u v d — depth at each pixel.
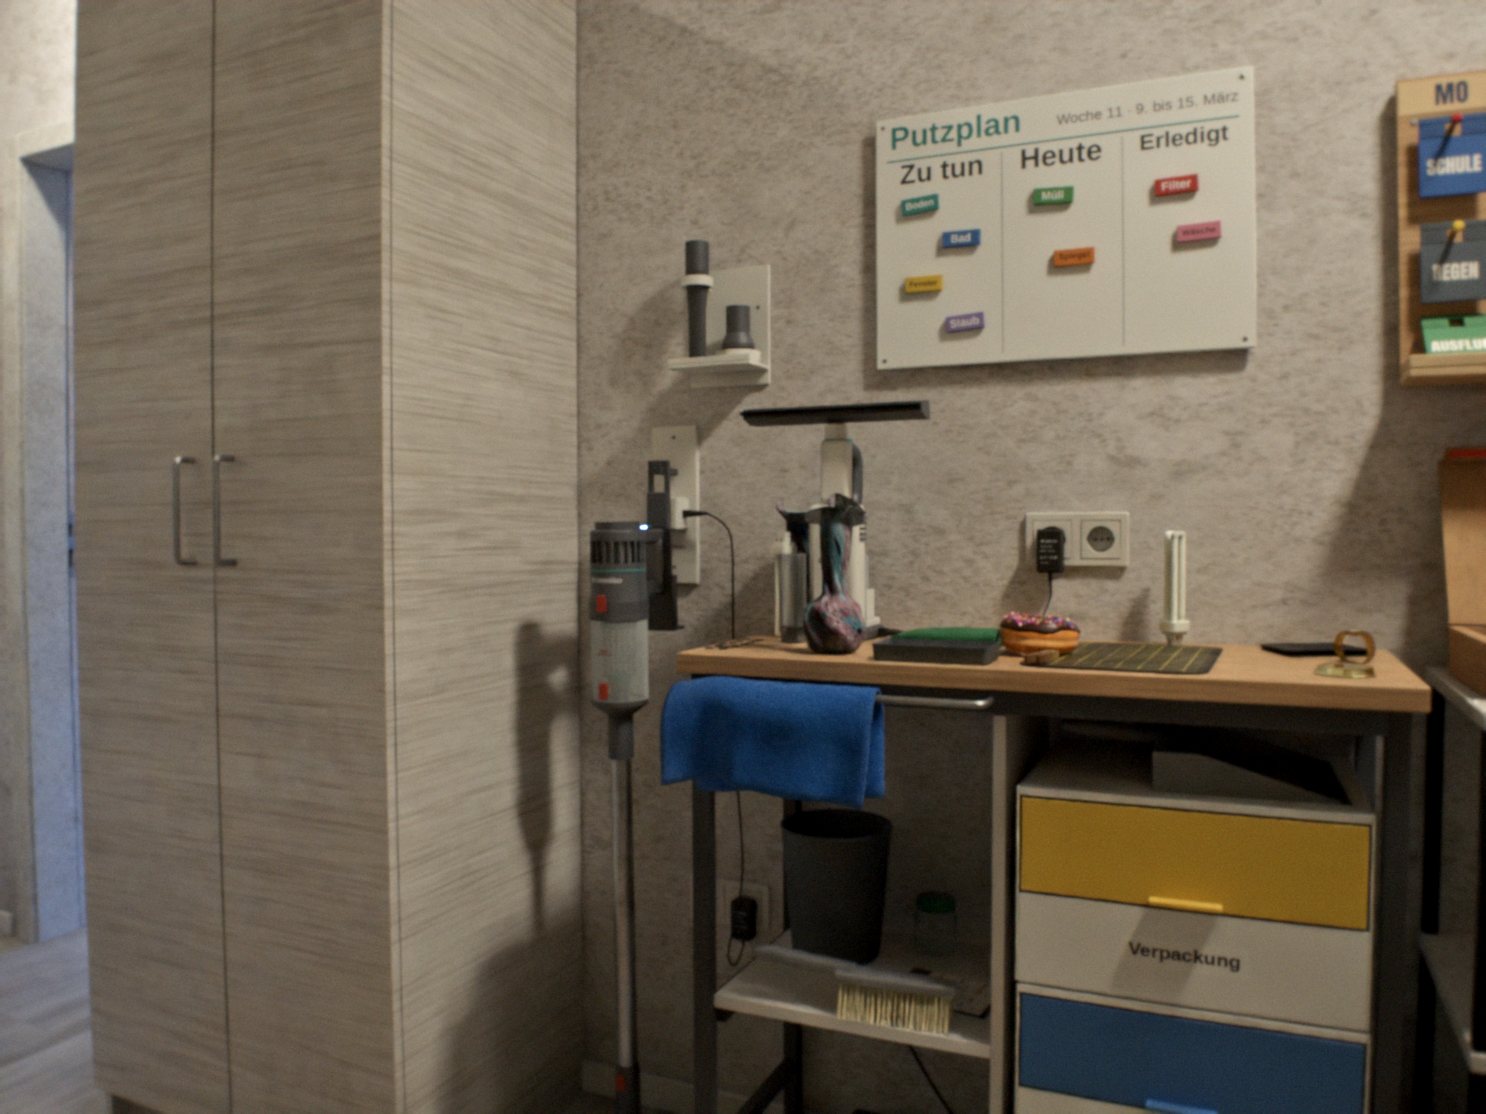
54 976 2.496
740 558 1.871
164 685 1.743
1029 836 1.318
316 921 1.617
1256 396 1.535
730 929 1.895
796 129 1.811
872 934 1.615
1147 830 1.262
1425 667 1.443
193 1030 1.738
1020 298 1.653
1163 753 1.283
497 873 1.784
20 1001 2.355
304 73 1.591
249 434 1.650
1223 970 1.230
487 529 1.759
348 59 1.555
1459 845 1.441
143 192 1.741
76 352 1.818
